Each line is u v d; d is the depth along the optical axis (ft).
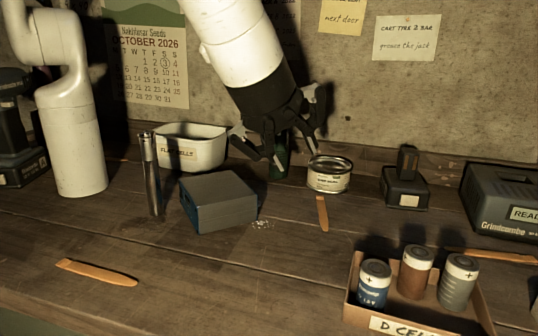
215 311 1.222
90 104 1.943
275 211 1.932
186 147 2.322
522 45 1.972
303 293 1.321
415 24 2.086
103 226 1.732
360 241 1.671
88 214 1.841
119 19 2.668
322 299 1.293
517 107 2.095
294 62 2.398
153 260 1.485
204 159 2.340
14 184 2.079
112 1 2.629
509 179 1.925
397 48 2.165
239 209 1.735
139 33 2.661
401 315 1.218
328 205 2.019
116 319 1.175
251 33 0.972
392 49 2.175
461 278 1.181
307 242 1.649
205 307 1.238
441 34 2.071
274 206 1.988
